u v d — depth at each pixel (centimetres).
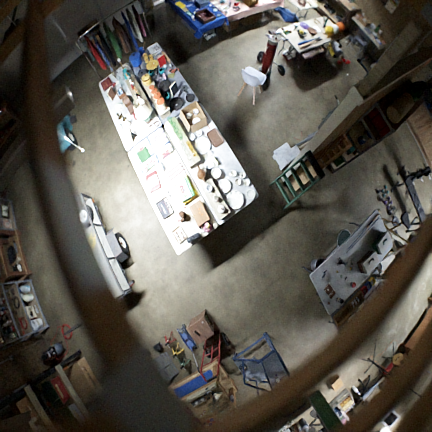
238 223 367.7
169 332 347.7
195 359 316.1
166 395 37.2
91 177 377.3
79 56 416.0
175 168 300.8
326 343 41.7
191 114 304.9
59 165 42.7
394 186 375.0
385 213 369.9
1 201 350.1
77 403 248.4
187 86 315.6
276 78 400.0
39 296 350.5
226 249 363.1
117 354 32.1
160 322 349.5
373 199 372.8
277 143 383.3
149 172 301.1
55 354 299.6
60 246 31.9
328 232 365.9
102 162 380.4
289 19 413.1
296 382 37.1
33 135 34.4
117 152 382.3
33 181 32.9
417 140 385.0
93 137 386.7
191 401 254.4
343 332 40.5
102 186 375.1
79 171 378.9
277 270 359.2
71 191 44.0
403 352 332.9
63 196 39.5
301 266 359.7
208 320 332.6
